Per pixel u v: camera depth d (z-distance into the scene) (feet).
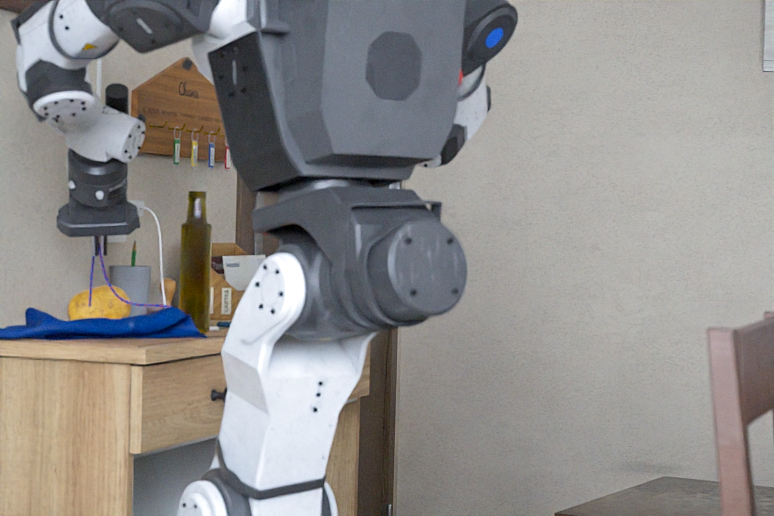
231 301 10.165
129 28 6.510
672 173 13.930
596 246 14.146
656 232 13.978
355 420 10.853
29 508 8.110
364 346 7.106
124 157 8.059
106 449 7.970
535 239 14.318
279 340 7.086
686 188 13.893
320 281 6.611
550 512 14.297
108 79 9.661
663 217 13.958
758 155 13.698
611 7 14.085
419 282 6.303
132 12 6.402
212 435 8.806
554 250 14.265
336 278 6.491
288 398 6.974
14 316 8.801
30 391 8.102
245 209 11.426
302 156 6.607
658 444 13.989
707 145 13.833
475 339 14.501
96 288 9.011
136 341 8.201
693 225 13.877
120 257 9.865
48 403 8.070
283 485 7.091
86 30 6.808
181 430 8.318
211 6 6.620
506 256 14.404
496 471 14.450
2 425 8.155
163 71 10.250
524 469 14.369
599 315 14.143
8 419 8.144
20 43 7.302
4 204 8.676
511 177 14.383
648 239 14.001
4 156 8.662
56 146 9.144
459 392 14.553
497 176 14.424
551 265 14.275
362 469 13.908
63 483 8.047
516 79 14.360
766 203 13.681
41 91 7.099
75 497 8.027
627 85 14.047
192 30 6.523
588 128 14.159
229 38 6.741
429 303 6.316
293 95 6.545
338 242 6.466
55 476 8.061
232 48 6.753
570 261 14.220
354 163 6.706
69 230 8.471
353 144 6.489
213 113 10.880
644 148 14.005
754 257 13.716
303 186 6.767
